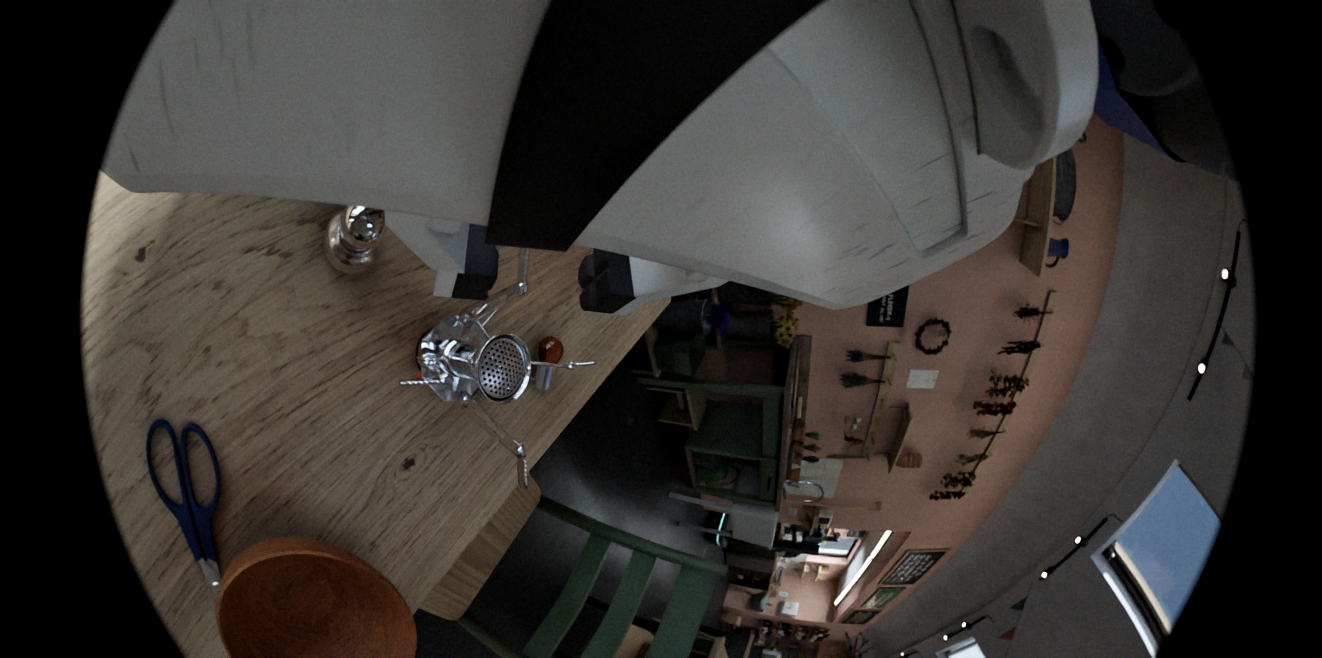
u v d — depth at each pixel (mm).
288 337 95
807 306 1883
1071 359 1160
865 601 3525
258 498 63
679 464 2643
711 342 1989
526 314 262
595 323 352
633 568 539
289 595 55
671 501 2517
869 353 1853
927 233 66
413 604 135
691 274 83
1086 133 613
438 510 175
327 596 78
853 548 4638
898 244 64
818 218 51
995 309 1366
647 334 1689
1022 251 1137
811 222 52
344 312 127
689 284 90
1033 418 1456
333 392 119
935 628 2358
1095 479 846
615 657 1102
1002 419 1585
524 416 260
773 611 4998
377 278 146
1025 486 1580
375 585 98
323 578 81
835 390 2071
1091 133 587
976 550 2048
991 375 1527
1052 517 1194
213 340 52
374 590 98
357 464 127
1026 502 1532
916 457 1933
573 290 317
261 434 74
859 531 4142
